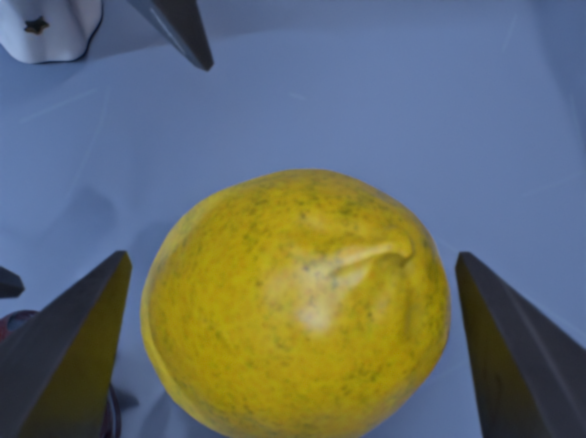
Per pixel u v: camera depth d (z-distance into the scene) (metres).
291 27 0.350
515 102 0.346
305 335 0.092
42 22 0.330
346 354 0.093
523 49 0.352
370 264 0.092
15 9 0.292
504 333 0.090
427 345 0.104
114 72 0.341
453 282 0.325
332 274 0.092
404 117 0.342
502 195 0.335
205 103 0.339
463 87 0.346
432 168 0.337
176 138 0.335
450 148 0.339
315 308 0.092
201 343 0.101
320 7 0.353
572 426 0.073
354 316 0.092
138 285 0.319
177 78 0.341
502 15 0.356
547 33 0.355
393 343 0.096
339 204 0.100
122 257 0.113
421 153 0.338
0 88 0.336
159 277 0.115
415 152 0.338
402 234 0.094
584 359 0.084
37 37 0.317
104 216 0.325
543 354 0.085
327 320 0.091
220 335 0.098
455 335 0.320
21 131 0.332
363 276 0.092
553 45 0.353
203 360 0.102
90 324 0.097
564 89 0.348
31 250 0.320
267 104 0.340
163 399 0.308
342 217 0.097
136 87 0.339
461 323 0.321
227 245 0.101
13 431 0.073
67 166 0.329
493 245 0.330
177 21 0.097
